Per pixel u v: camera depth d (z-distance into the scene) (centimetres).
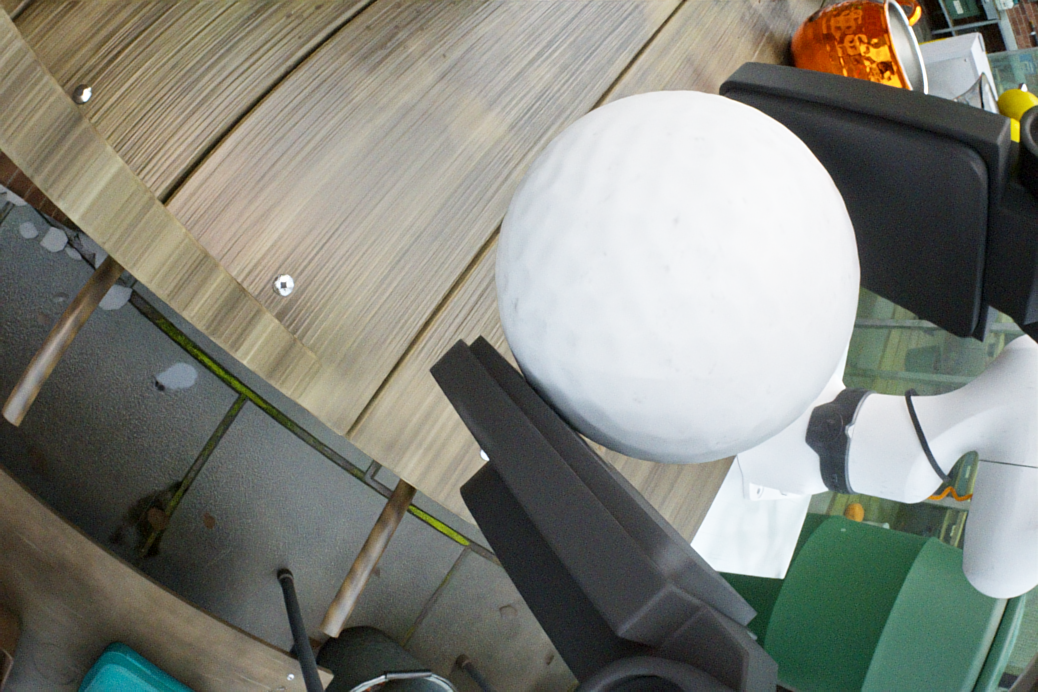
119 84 14.3
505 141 22.9
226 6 16.2
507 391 5.4
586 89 25.2
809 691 87.6
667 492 29.2
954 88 112.9
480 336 6.2
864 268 6.5
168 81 15.4
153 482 83.5
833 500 147.6
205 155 17.2
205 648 62.3
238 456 92.7
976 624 61.6
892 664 69.9
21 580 47.2
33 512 49.5
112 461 79.2
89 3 13.1
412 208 20.8
